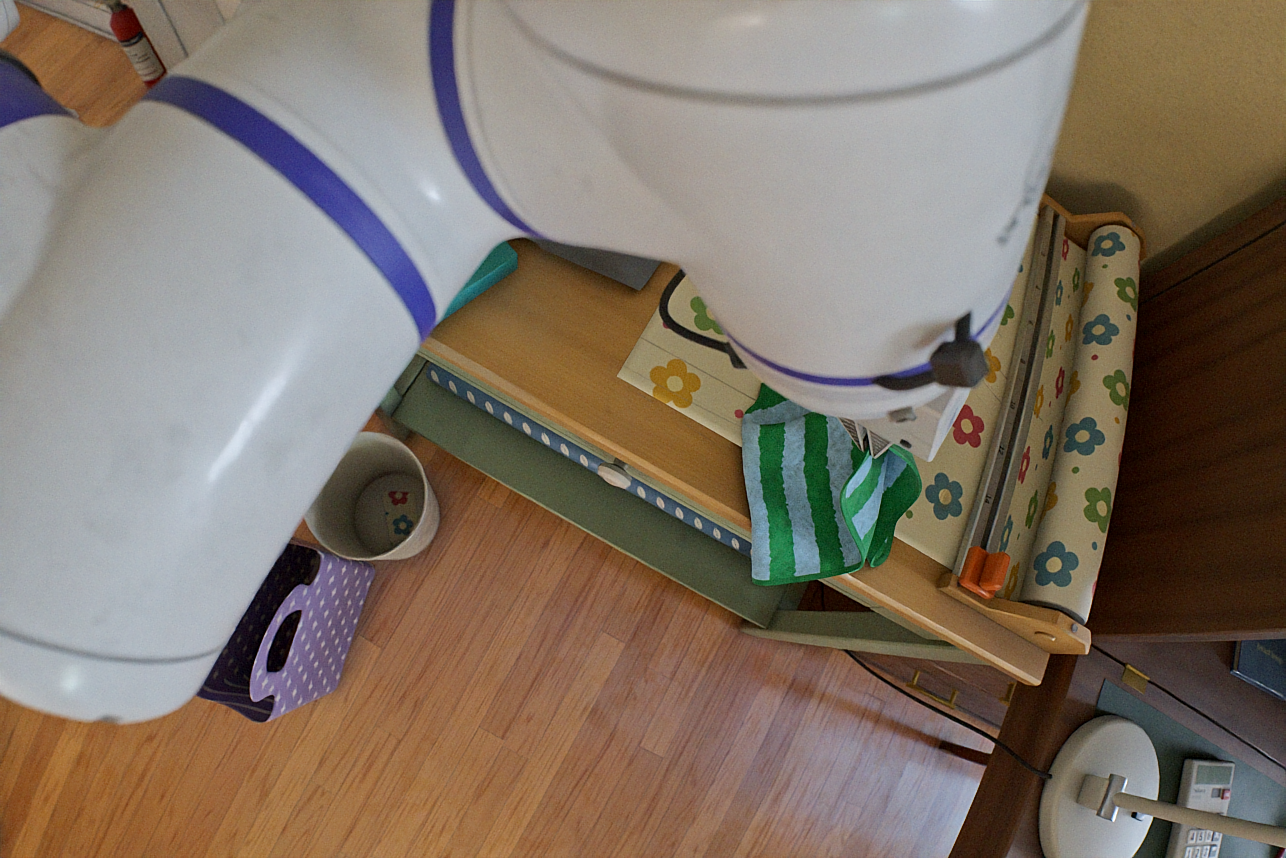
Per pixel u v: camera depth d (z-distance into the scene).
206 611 0.113
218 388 0.102
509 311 0.468
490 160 0.120
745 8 0.058
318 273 0.113
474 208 0.138
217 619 0.119
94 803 0.876
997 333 0.541
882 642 0.657
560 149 0.108
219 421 0.104
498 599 1.128
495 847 1.001
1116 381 0.475
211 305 0.099
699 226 0.107
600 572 1.171
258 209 0.103
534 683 1.096
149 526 0.096
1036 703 0.521
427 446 1.184
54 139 0.094
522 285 0.475
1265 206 0.469
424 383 1.023
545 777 1.052
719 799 1.085
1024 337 0.526
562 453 1.004
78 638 0.087
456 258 0.147
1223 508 0.394
